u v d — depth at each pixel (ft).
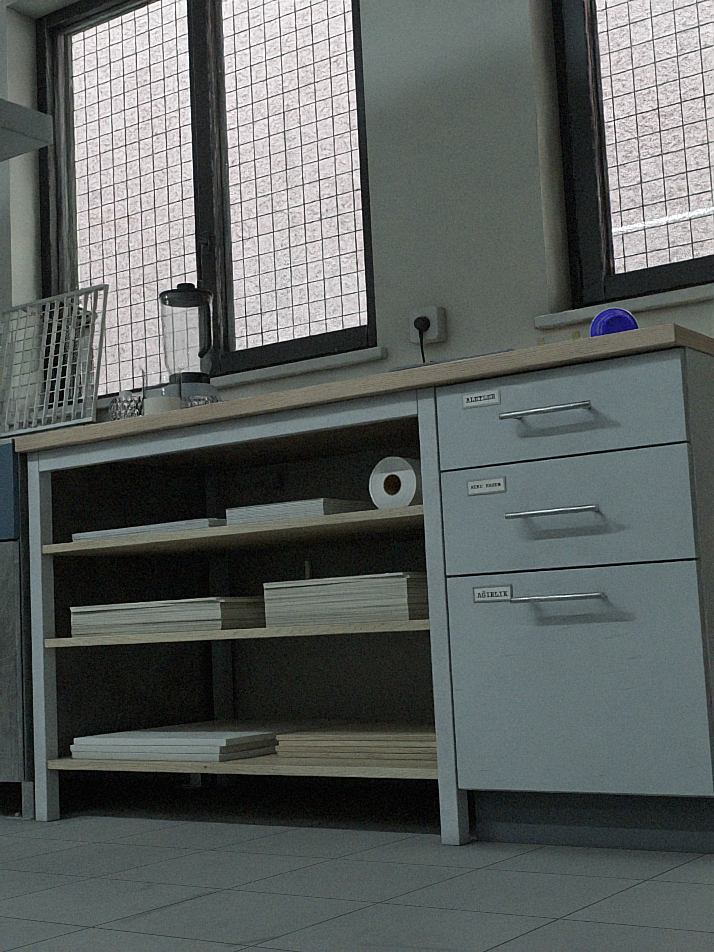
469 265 11.324
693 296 10.092
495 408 8.424
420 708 11.329
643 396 7.870
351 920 6.407
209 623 9.877
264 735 10.059
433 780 11.169
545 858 7.804
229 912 6.729
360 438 10.956
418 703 11.343
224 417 9.561
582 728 7.959
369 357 11.735
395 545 11.571
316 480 12.092
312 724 10.739
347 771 8.907
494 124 11.270
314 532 9.801
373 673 11.618
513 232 11.104
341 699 11.791
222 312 13.384
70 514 11.227
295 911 6.675
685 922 6.027
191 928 6.404
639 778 7.740
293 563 12.181
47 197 14.948
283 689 12.157
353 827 9.384
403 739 9.248
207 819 10.156
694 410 7.819
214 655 12.340
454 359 8.638
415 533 10.444
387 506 9.264
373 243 11.897
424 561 11.396
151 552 11.180
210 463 12.083
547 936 5.890
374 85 11.997
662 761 7.668
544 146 11.117
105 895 7.337
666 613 7.709
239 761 9.647
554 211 11.143
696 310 10.169
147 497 11.985
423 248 11.596
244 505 12.547
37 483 10.744
